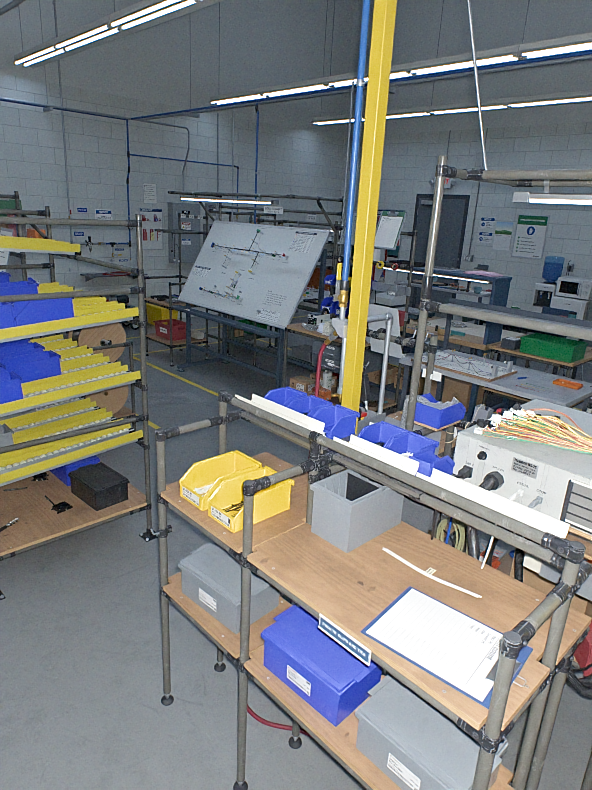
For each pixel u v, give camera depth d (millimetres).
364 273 1897
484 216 9085
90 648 2409
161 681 2263
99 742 1996
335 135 10764
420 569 1515
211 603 1835
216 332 7566
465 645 1262
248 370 6596
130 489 3272
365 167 1805
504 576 1519
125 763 1927
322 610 1355
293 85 7200
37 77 7049
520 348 4457
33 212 3397
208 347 7550
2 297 2353
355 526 1577
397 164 10088
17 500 3089
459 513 1426
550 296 8272
